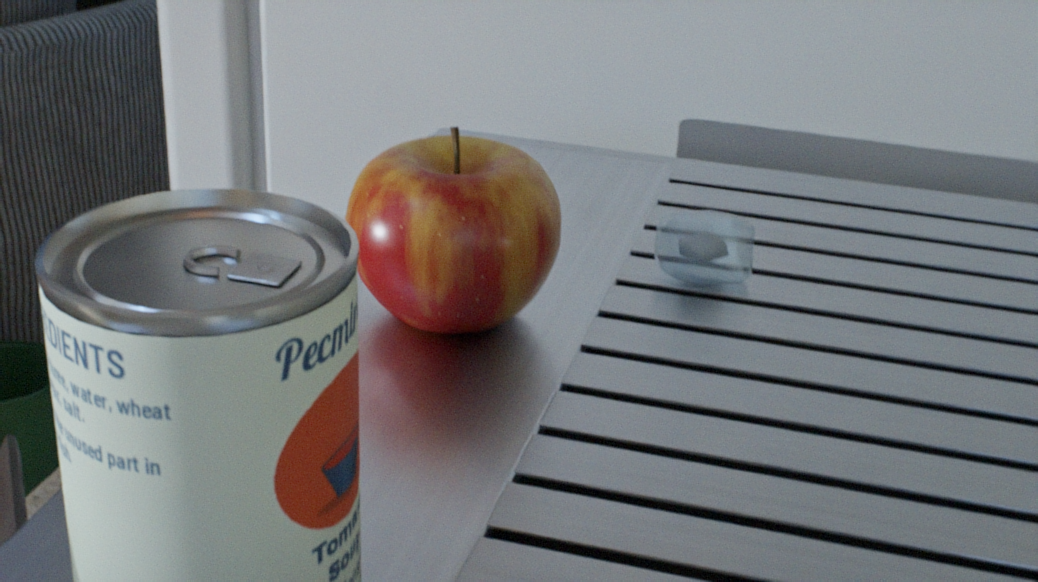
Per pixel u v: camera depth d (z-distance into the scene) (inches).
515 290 18.62
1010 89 26.06
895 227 23.38
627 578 14.65
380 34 29.28
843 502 16.06
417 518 15.49
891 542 15.43
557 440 17.03
